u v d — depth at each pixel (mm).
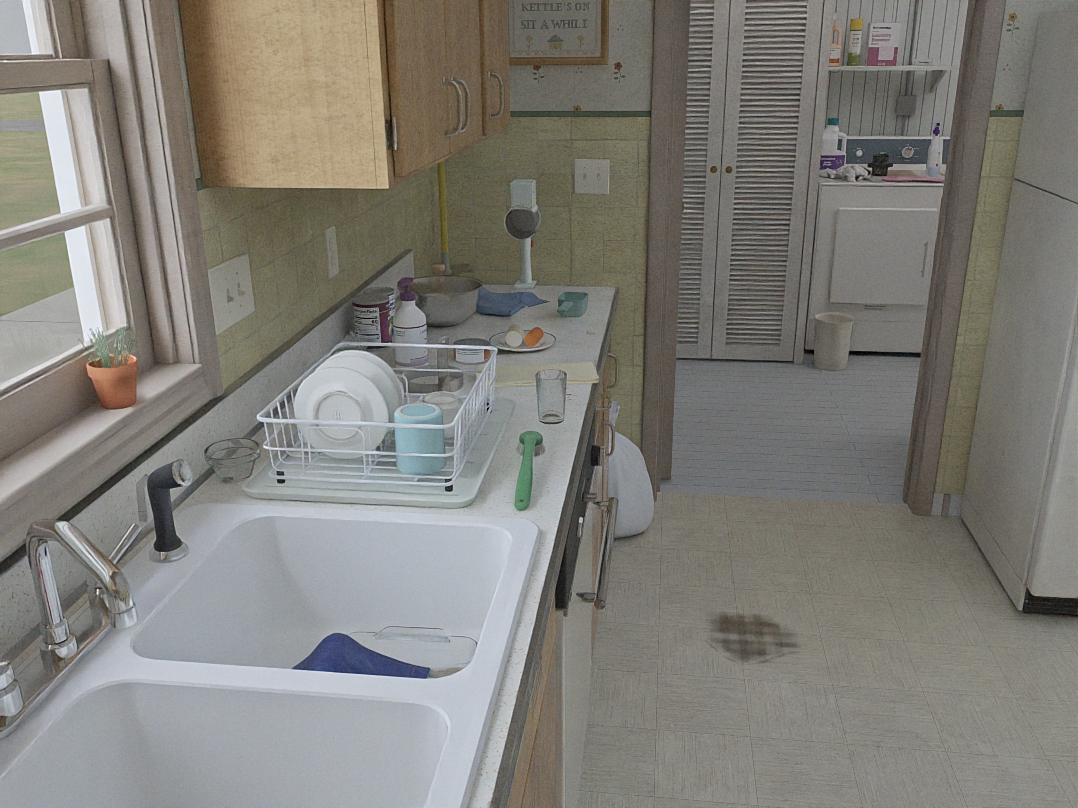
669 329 3513
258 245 1841
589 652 2214
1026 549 2778
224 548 1403
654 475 3522
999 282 3084
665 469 3707
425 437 1529
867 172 4948
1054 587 2710
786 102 4644
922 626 2792
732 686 2540
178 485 1298
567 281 3320
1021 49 2897
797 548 3229
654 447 3483
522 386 2028
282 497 1522
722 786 2199
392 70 1534
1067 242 2570
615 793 2182
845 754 2294
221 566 1392
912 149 5318
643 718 2423
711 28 4570
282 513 1470
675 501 3568
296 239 2029
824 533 3326
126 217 1504
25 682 1059
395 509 1495
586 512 1883
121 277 1507
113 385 1384
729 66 4615
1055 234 2652
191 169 1540
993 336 3122
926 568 3099
